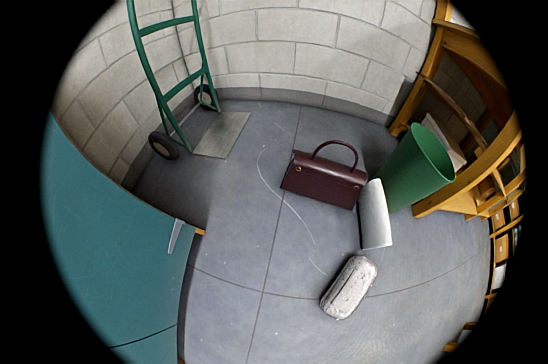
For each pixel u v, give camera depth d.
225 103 0.851
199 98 0.727
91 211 0.059
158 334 0.094
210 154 0.608
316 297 0.341
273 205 0.503
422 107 0.538
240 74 0.700
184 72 0.634
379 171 0.486
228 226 0.457
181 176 0.552
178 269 0.261
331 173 0.384
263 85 0.759
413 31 0.191
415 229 0.439
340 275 0.355
